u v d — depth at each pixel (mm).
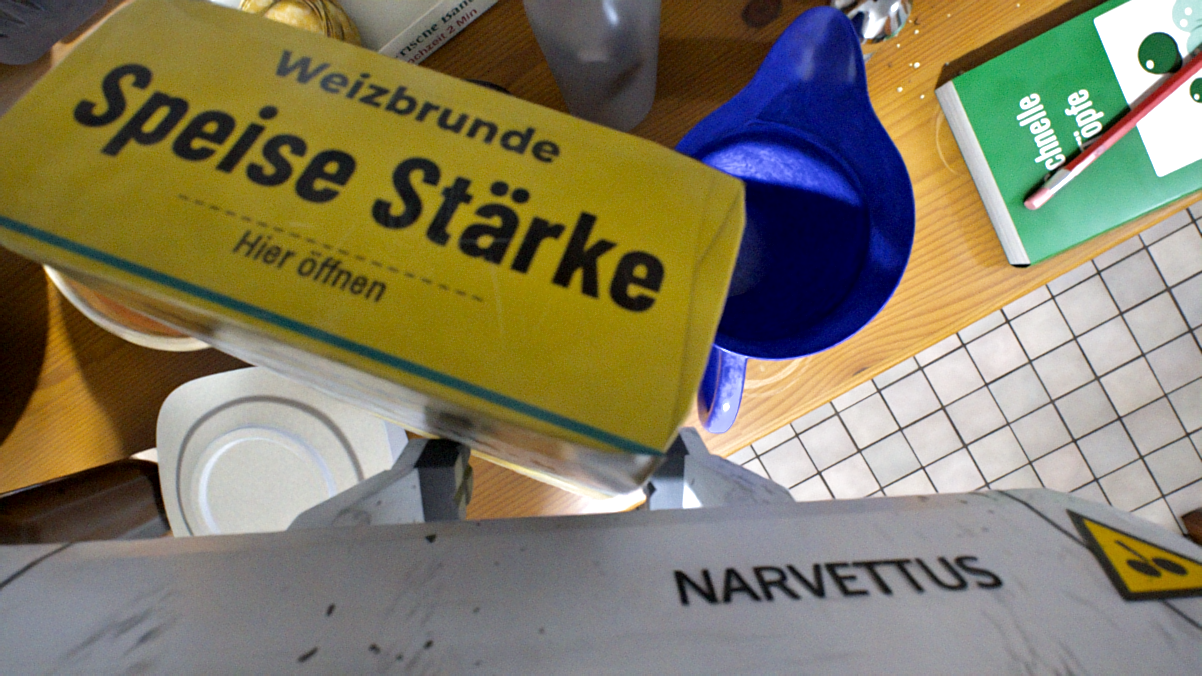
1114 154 258
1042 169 261
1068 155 260
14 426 341
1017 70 257
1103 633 58
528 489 318
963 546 72
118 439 336
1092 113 257
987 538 74
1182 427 1097
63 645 57
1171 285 1069
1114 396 1100
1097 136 258
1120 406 1101
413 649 57
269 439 255
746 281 291
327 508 94
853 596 64
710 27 282
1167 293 1071
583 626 59
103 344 330
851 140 179
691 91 286
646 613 61
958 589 65
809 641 57
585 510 316
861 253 212
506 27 290
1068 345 1097
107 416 335
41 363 335
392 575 67
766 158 250
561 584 66
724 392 201
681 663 55
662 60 285
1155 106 248
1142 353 1088
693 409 304
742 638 58
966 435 1133
